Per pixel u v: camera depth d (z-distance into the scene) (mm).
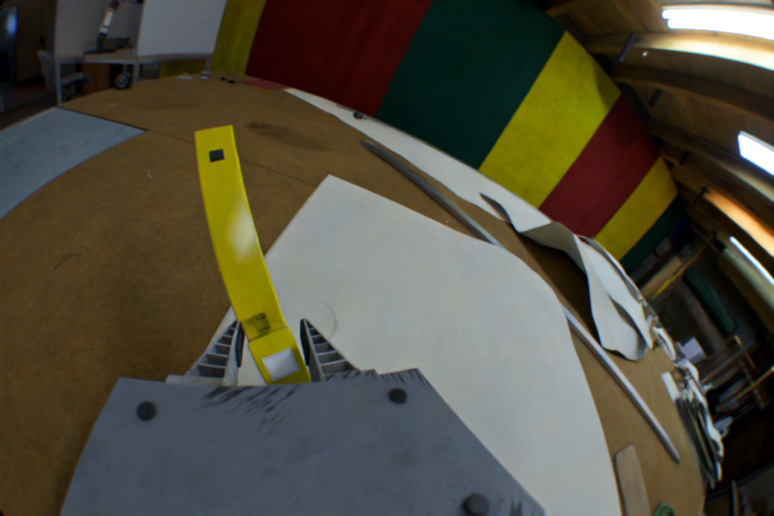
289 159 534
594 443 279
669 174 2096
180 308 201
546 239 876
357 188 562
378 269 387
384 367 267
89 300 138
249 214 127
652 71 1033
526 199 2779
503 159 2479
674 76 816
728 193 972
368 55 1847
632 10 649
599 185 2478
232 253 119
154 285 198
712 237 1980
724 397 1149
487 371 324
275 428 52
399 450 54
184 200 300
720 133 738
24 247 92
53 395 63
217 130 120
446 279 449
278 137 607
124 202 235
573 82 1746
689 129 1169
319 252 357
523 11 1376
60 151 192
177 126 438
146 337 160
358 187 568
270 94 974
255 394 61
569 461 239
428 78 1980
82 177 205
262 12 1472
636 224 2777
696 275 2032
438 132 2348
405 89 2068
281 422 55
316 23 1611
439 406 73
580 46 1462
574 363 436
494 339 381
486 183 1388
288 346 127
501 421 266
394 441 57
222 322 216
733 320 1210
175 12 759
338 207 467
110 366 121
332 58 1867
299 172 507
